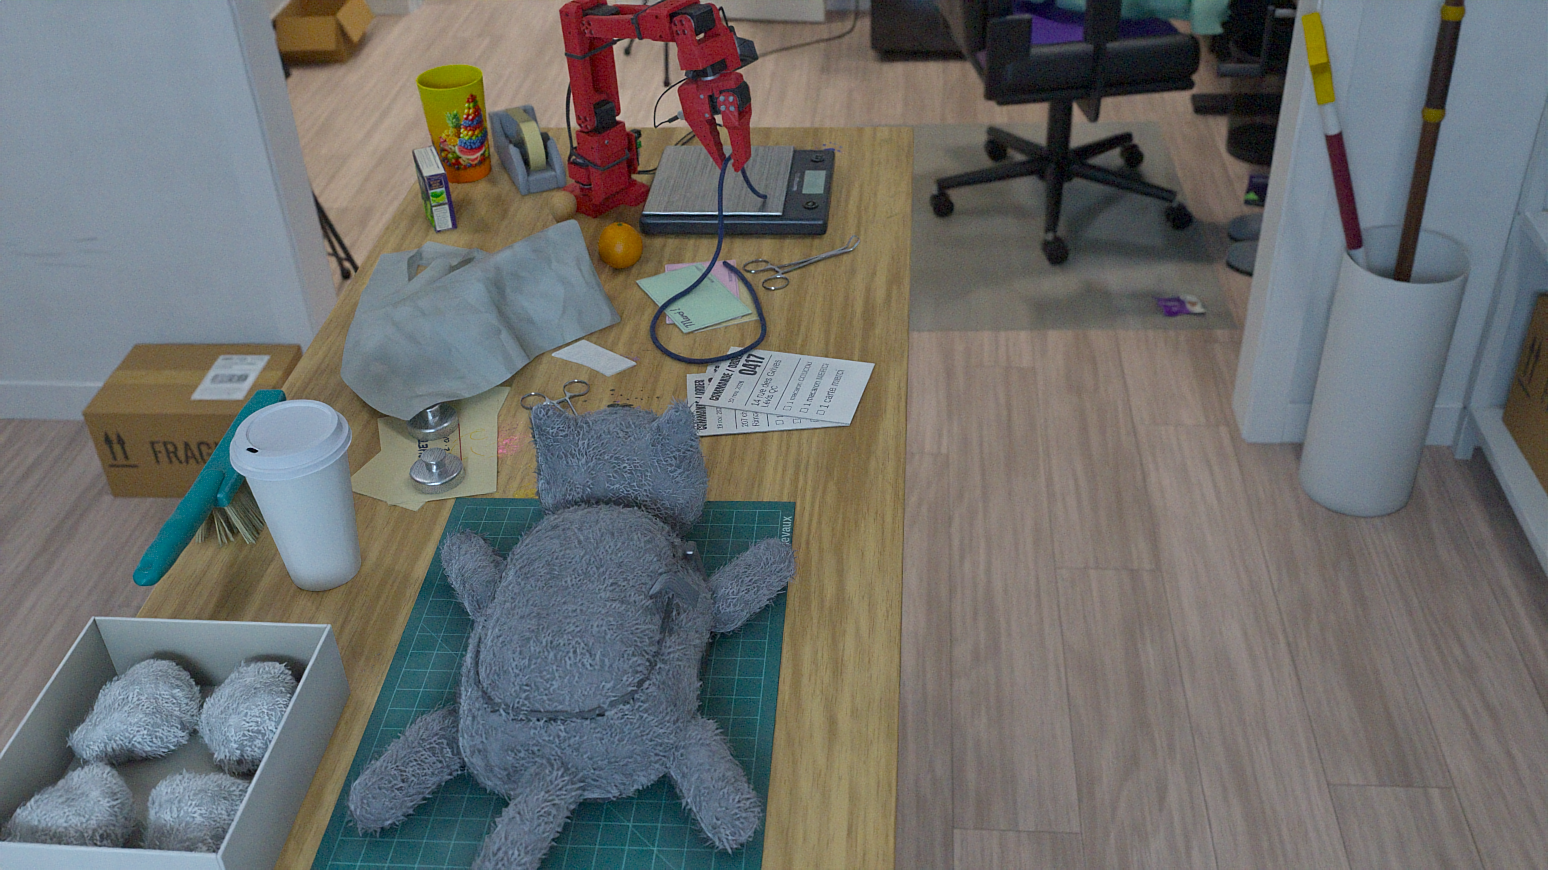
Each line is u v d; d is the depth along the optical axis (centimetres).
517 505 128.8
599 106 165.6
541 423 115.9
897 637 114.0
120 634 109.4
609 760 98.4
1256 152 379.8
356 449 137.2
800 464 132.7
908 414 296.0
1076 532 263.9
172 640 109.3
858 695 109.1
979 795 215.8
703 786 97.2
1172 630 242.5
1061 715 228.1
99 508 280.6
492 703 98.4
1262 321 269.9
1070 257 345.9
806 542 123.7
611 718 98.1
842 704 108.4
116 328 292.5
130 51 257.5
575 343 150.6
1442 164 249.2
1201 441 284.8
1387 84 242.0
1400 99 243.3
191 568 123.9
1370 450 255.8
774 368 145.0
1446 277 250.5
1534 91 240.5
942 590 252.7
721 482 130.9
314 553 118.1
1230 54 427.9
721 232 156.9
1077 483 275.5
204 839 93.8
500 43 475.2
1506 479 252.5
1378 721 224.4
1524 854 203.2
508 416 140.7
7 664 246.2
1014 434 289.0
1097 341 315.5
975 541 263.0
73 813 94.9
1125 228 356.6
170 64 258.3
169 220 276.9
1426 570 252.0
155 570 112.6
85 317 291.6
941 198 361.3
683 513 117.7
